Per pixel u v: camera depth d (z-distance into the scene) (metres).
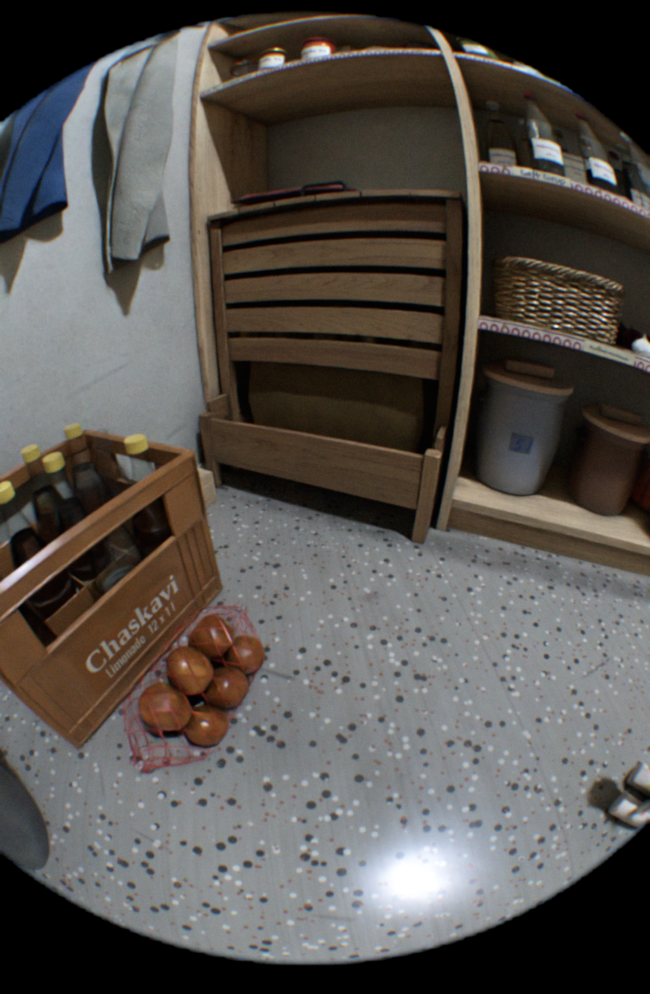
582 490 0.685
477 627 0.561
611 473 0.606
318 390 0.856
